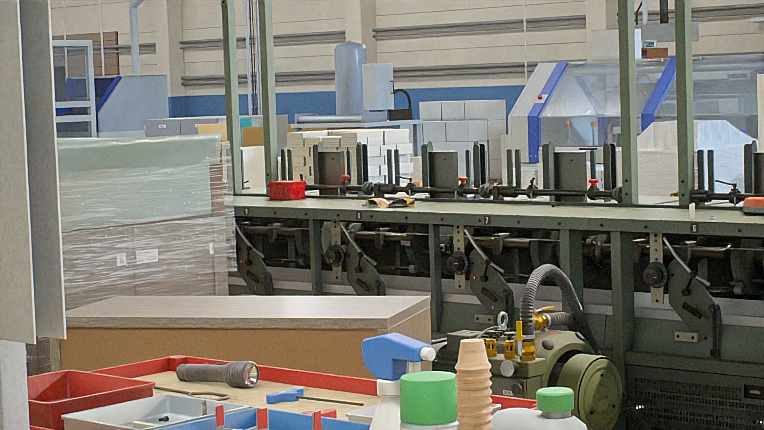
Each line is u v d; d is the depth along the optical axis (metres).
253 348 4.670
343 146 10.088
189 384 2.886
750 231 5.585
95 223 5.431
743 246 6.057
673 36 18.625
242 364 2.819
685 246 5.934
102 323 4.779
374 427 1.874
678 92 6.246
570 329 5.820
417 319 4.851
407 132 10.322
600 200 6.825
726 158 11.658
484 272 6.441
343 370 4.604
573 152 6.709
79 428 2.432
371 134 10.085
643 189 11.708
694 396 5.823
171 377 2.963
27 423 2.132
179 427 2.359
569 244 6.119
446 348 5.904
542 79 13.888
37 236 2.094
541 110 13.627
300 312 4.725
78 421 2.426
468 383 1.155
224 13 7.885
